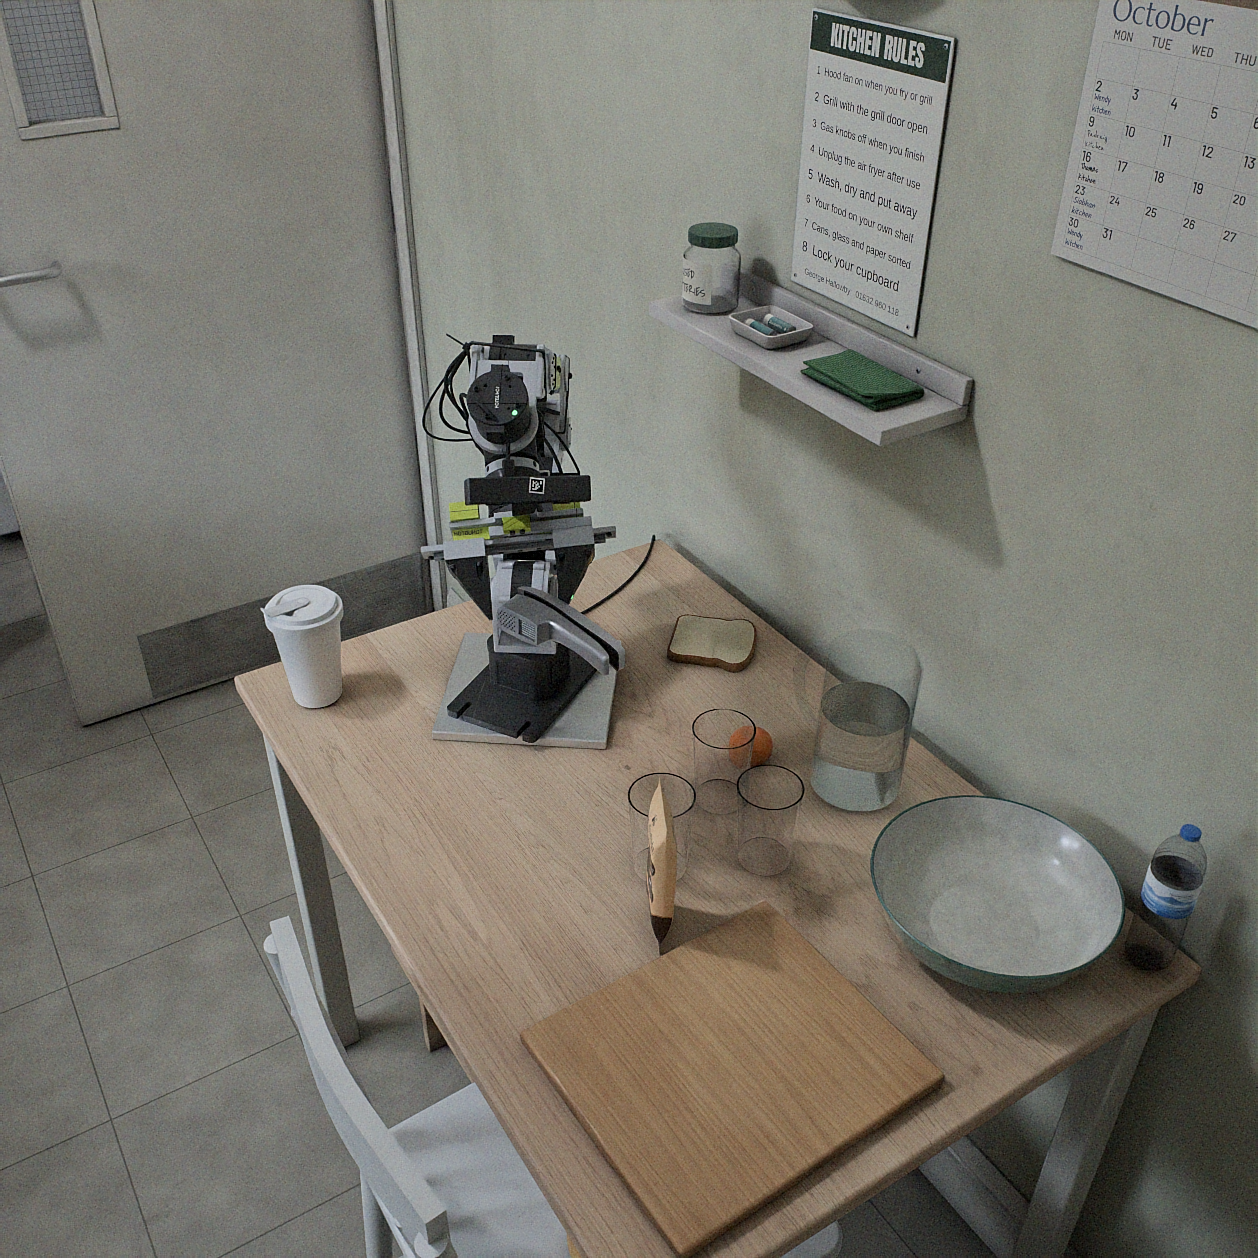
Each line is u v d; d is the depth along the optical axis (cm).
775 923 128.4
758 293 157.0
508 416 123.9
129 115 218.0
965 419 134.3
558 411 156.9
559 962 126.1
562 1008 121.5
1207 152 101.2
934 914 130.5
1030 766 142.4
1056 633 132.7
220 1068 201.5
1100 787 134.0
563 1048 115.8
